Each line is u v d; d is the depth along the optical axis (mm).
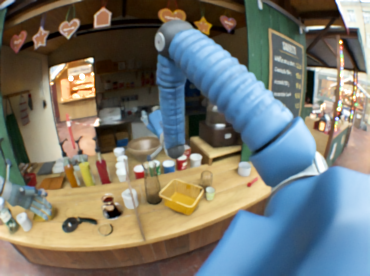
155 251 1081
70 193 700
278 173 214
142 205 694
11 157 438
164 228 571
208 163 1038
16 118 1080
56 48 1878
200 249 1279
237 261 120
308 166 191
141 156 1109
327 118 1801
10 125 919
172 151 609
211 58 269
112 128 2801
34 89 1519
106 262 940
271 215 175
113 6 1723
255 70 836
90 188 772
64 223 491
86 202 661
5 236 237
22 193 359
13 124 983
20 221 332
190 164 1075
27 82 1300
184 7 1713
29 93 1382
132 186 828
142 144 1319
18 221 325
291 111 1082
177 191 801
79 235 463
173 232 553
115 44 2346
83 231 489
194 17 1946
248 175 894
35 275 510
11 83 923
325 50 2035
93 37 2136
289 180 188
